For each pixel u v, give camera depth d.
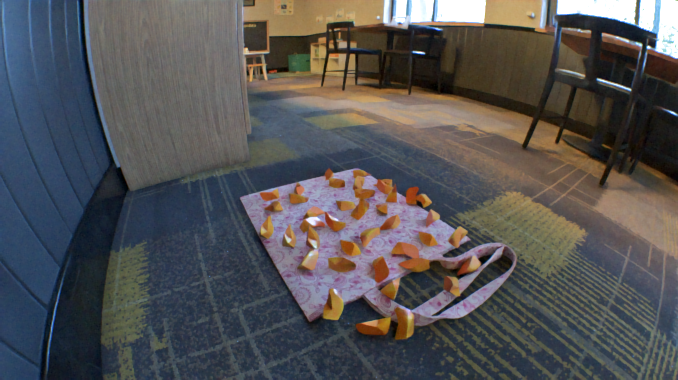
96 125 0.505
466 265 0.454
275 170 0.809
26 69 0.173
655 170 1.199
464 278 0.442
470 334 0.348
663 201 0.774
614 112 1.388
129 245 0.468
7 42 0.106
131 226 0.526
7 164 0.156
